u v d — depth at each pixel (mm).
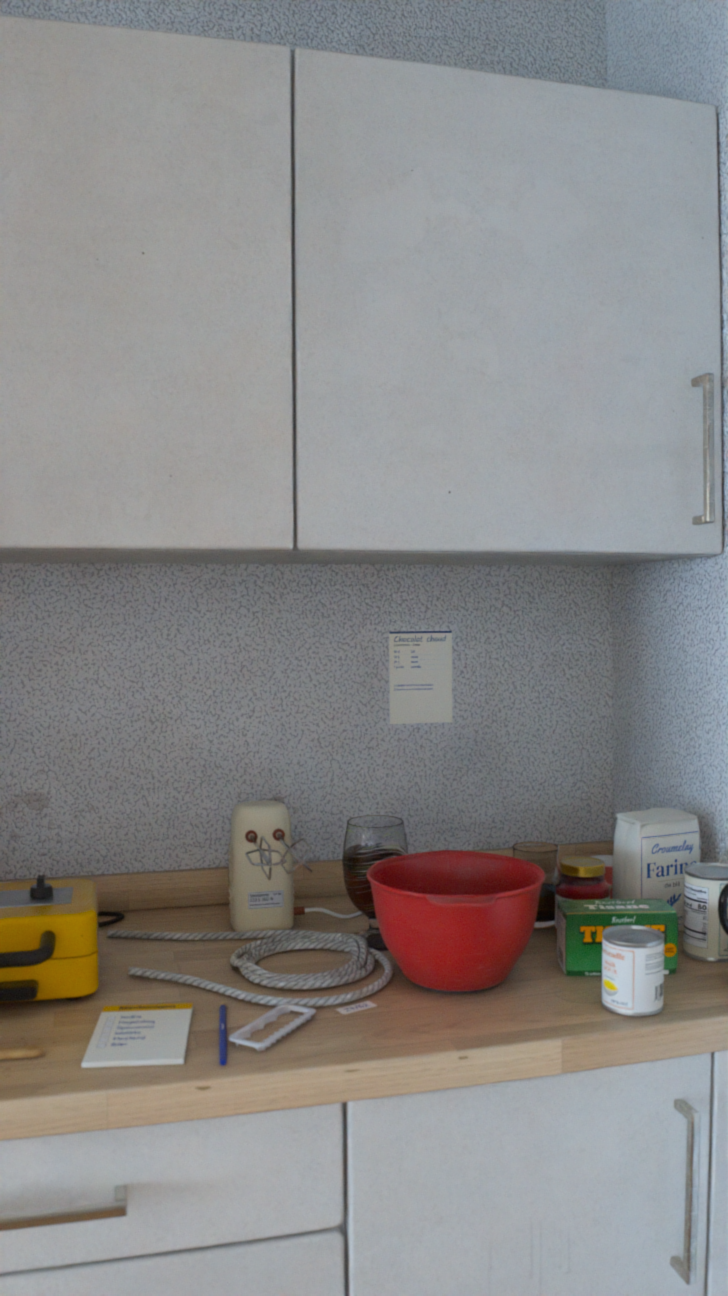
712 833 1443
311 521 1258
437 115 1284
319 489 1260
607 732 1730
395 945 1184
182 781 1557
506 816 1688
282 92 1235
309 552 1291
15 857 1499
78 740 1517
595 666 1721
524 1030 1076
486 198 1303
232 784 1576
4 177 1159
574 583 1707
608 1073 1102
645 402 1366
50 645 1504
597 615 1719
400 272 1278
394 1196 1045
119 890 1520
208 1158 996
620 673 1704
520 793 1693
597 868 1351
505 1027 1085
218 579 1562
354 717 1620
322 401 1258
